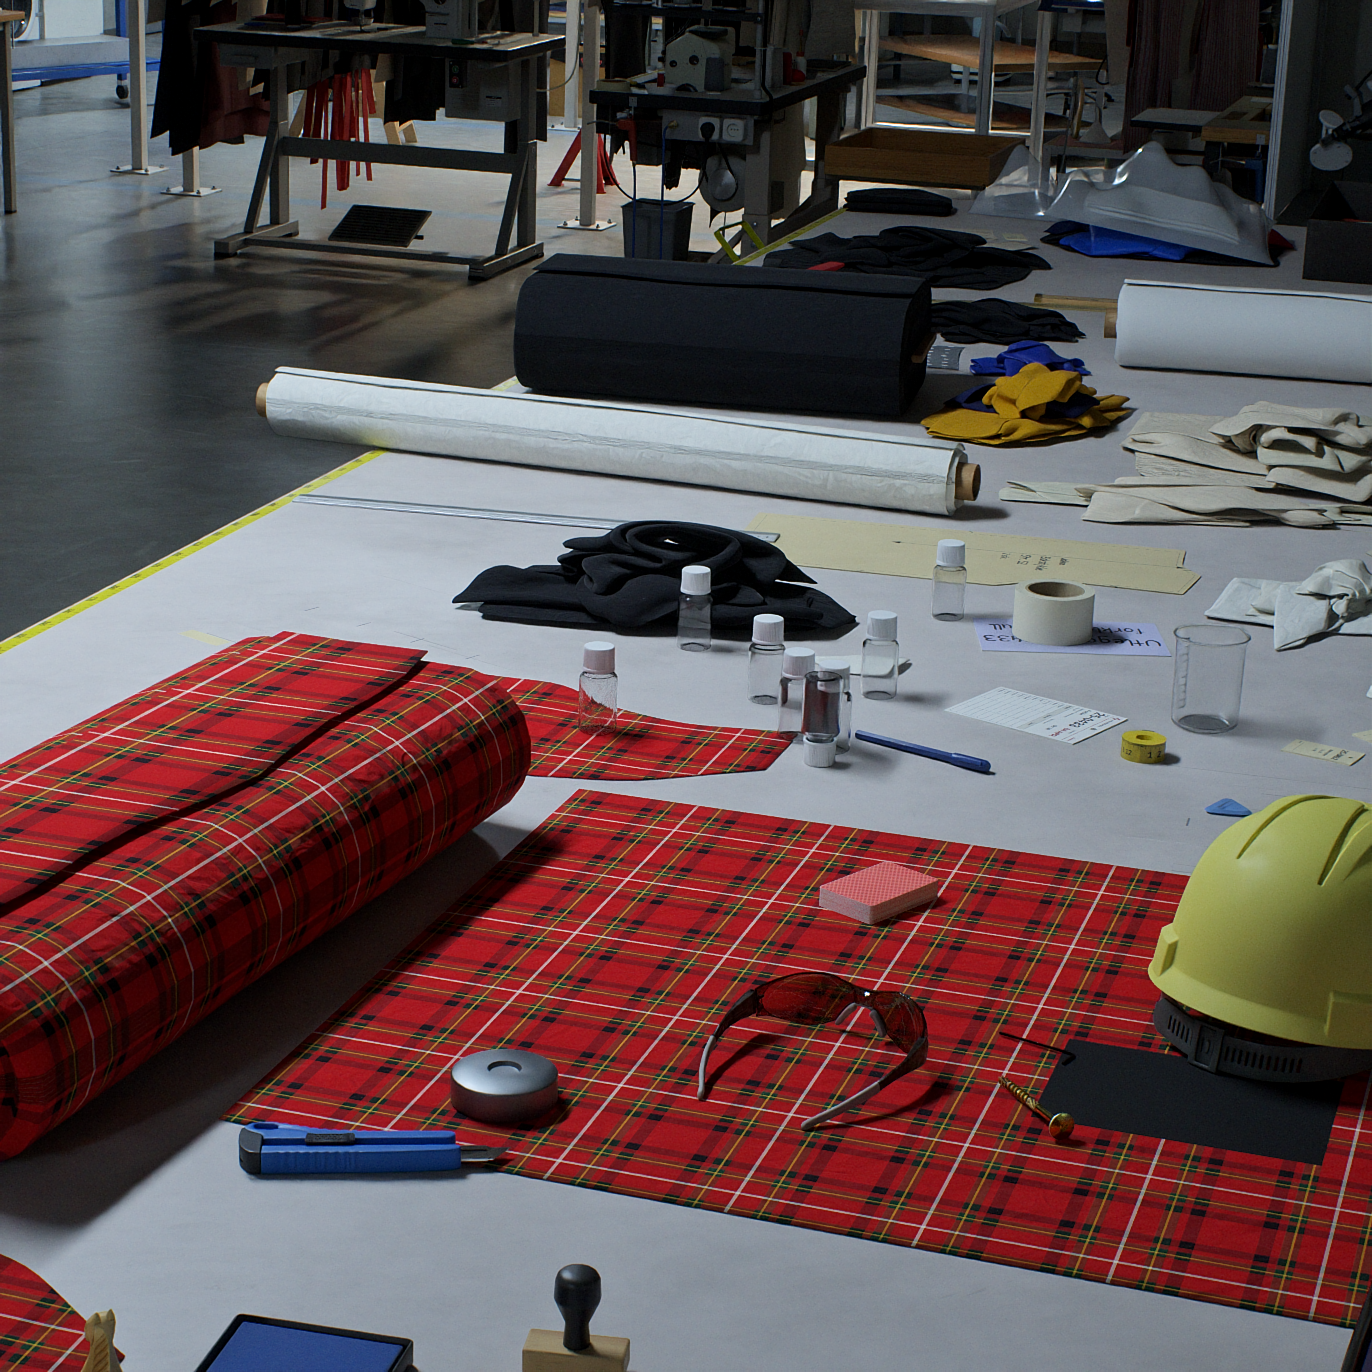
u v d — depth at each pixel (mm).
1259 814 2198
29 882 2047
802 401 4166
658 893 2451
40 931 1984
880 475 3656
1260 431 3927
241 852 2166
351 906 2306
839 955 2339
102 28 15370
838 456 3674
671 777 2725
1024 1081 2130
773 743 2824
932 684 3021
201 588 3266
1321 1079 2131
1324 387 4492
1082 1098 2104
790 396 4161
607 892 2450
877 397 4131
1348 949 2115
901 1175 1985
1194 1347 1787
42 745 2342
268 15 10619
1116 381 4484
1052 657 3123
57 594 6399
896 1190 1964
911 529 3602
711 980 2284
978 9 11320
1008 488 3804
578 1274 1711
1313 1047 2126
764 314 4142
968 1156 2015
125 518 7019
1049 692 3008
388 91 10853
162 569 3334
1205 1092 2120
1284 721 2943
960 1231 1913
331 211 11471
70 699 2886
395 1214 1914
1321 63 7796
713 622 3138
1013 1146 2031
